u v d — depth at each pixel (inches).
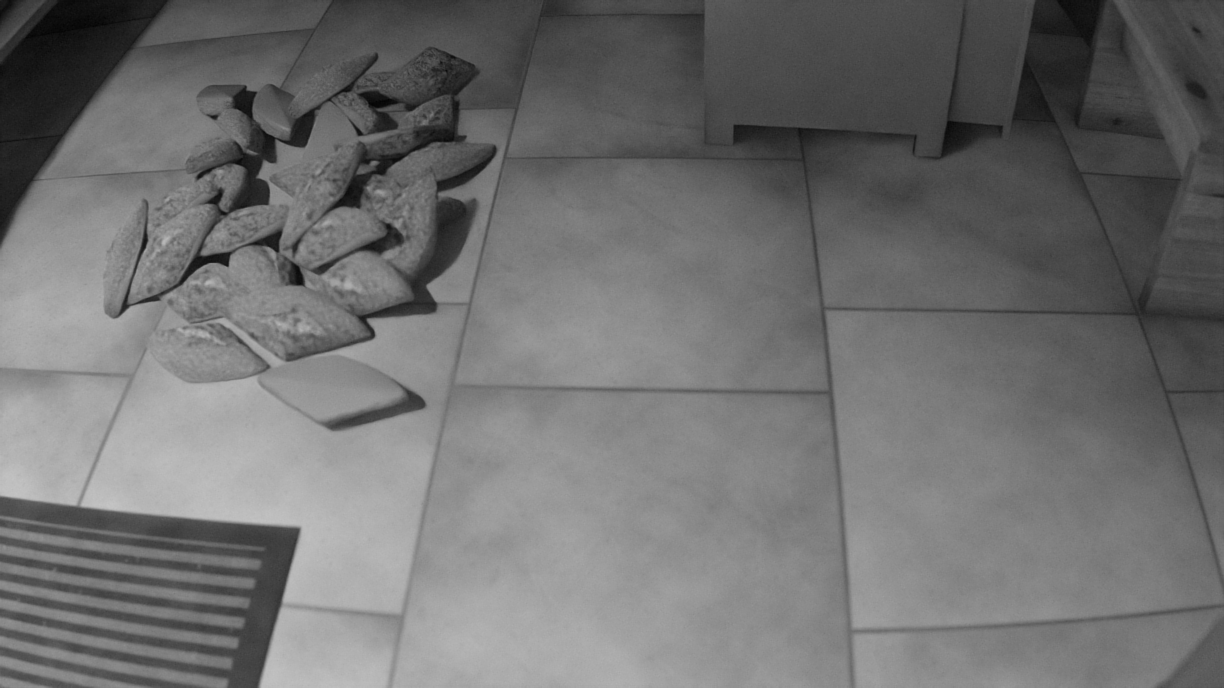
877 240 39.04
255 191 43.69
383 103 47.89
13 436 34.15
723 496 31.17
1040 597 27.62
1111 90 42.14
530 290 38.08
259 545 30.35
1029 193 40.75
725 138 43.48
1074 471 30.69
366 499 31.75
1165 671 25.21
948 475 31.07
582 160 43.56
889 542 29.54
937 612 27.69
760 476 31.61
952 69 39.32
